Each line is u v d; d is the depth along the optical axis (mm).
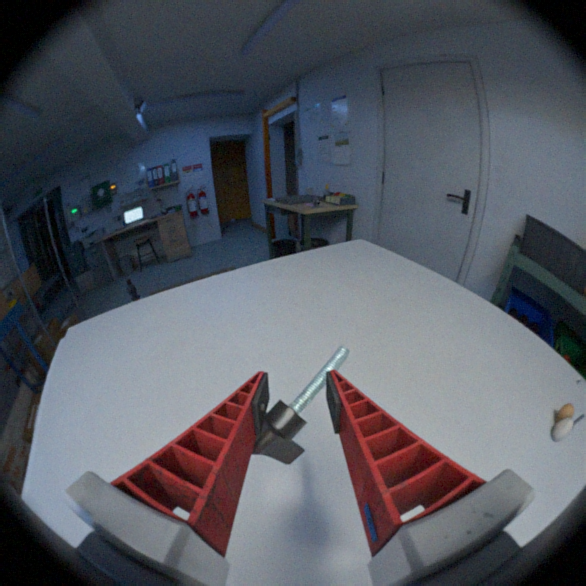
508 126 394
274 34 602
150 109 1338
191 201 2831
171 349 372
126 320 447
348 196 1557
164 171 2267
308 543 103
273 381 320
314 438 236
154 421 233
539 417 140
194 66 822
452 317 430
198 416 256
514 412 184
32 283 601
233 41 609
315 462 206
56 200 1275
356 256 744
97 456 131
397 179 1222
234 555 75
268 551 89
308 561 77
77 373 261
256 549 90
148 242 2784
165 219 2414
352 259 722
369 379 315
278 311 481
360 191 1544
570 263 235
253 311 483
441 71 496
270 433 69
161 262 2803
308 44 772
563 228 345
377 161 1280
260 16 360
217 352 373
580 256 184
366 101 1078
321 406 280
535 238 366
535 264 377
